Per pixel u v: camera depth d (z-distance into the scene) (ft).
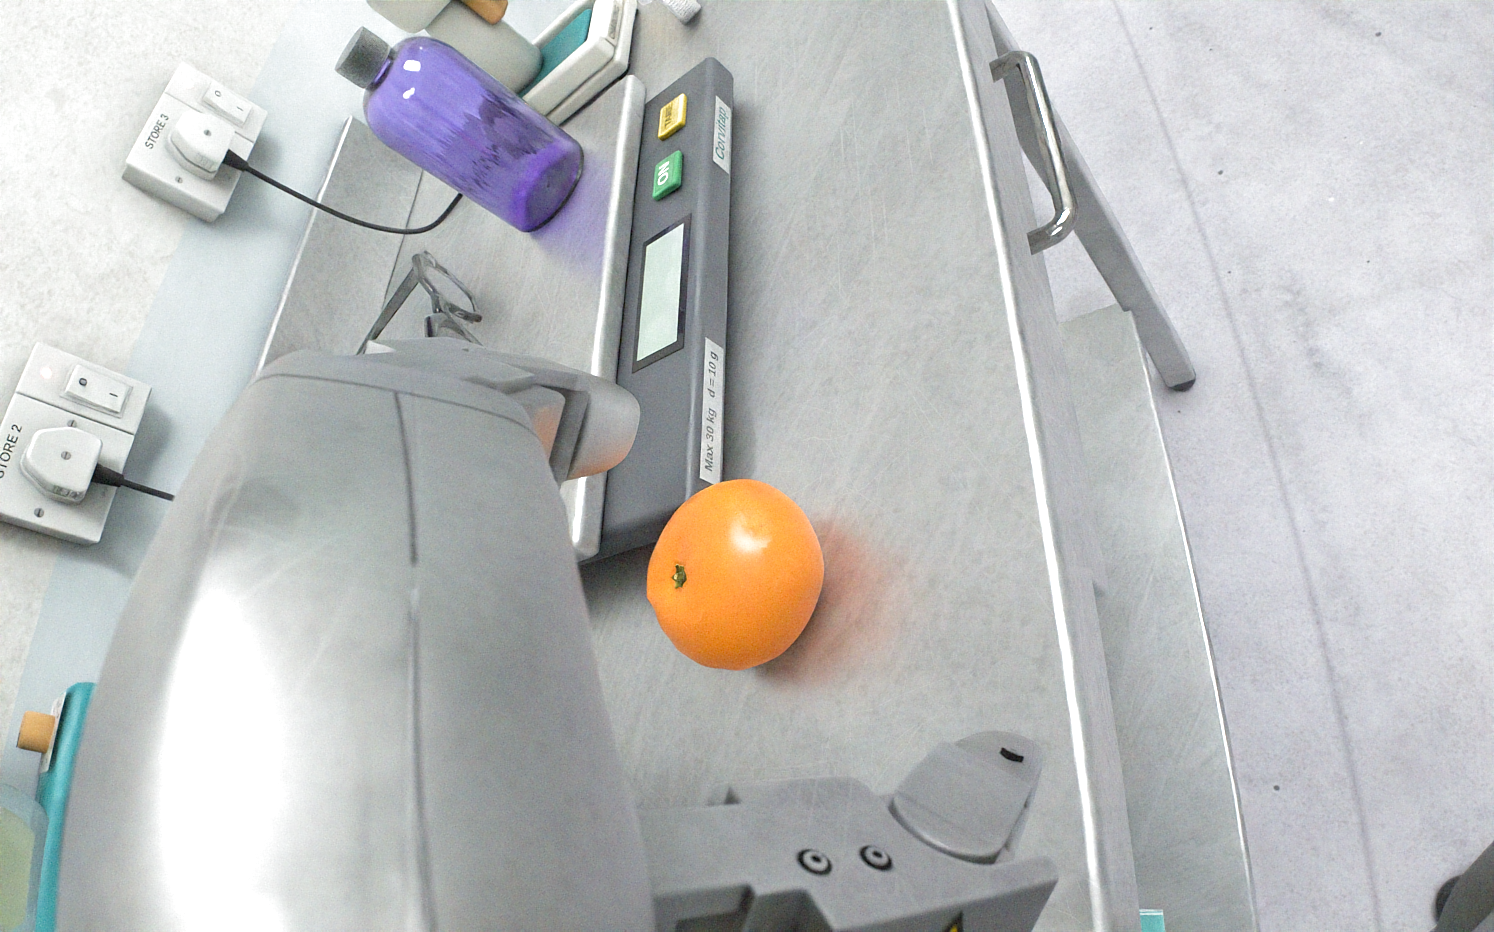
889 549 0.910
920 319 0.996
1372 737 2.729
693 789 0.976
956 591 0.837
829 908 0.231
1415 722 2.650
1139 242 4.067
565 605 0.211
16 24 1.698
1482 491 2.729
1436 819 2.497
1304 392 3.299
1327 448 3.167
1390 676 2.756
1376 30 3.522
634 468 1.115
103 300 1.810
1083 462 1.336
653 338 1.189
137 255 1.900
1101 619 2.795
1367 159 3.396
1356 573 2.949
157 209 1.966
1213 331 3.658
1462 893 0.265
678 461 1.056
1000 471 0.851
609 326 1.228
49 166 1.751
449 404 0.273
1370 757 2.711
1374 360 3.142
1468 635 2.621
